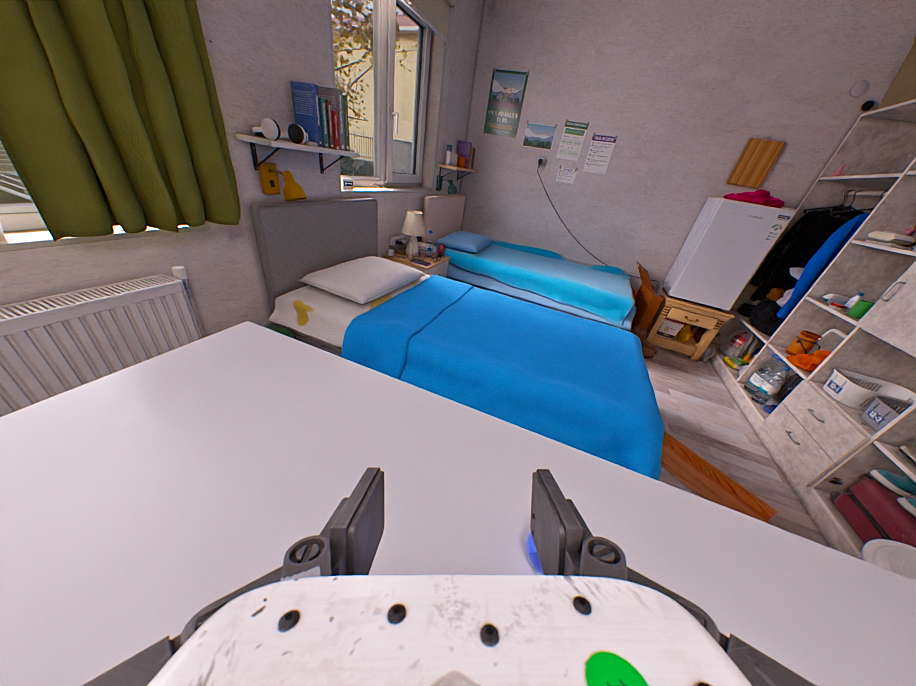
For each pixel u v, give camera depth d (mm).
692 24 2216
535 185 3056
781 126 2273
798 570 476
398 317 1503
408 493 483
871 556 880
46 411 504
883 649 402
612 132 2652
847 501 1428
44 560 346
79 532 373
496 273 2646
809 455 1628
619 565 84
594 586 61
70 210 806
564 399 1170
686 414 2118
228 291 1379
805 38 2059
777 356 2251
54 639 298
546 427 1198
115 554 360
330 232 1757
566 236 3156
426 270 2309
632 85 2475
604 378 1325
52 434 473
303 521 423
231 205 1123
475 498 493
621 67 2453
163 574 352
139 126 832
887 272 1847
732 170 2476
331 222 1740
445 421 628
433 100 2471
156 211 951
